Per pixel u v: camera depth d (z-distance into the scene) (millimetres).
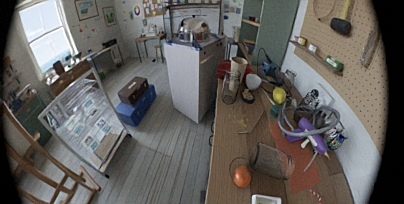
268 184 228
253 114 429
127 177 935
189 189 906
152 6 2609
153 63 3166
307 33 438
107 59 2874
